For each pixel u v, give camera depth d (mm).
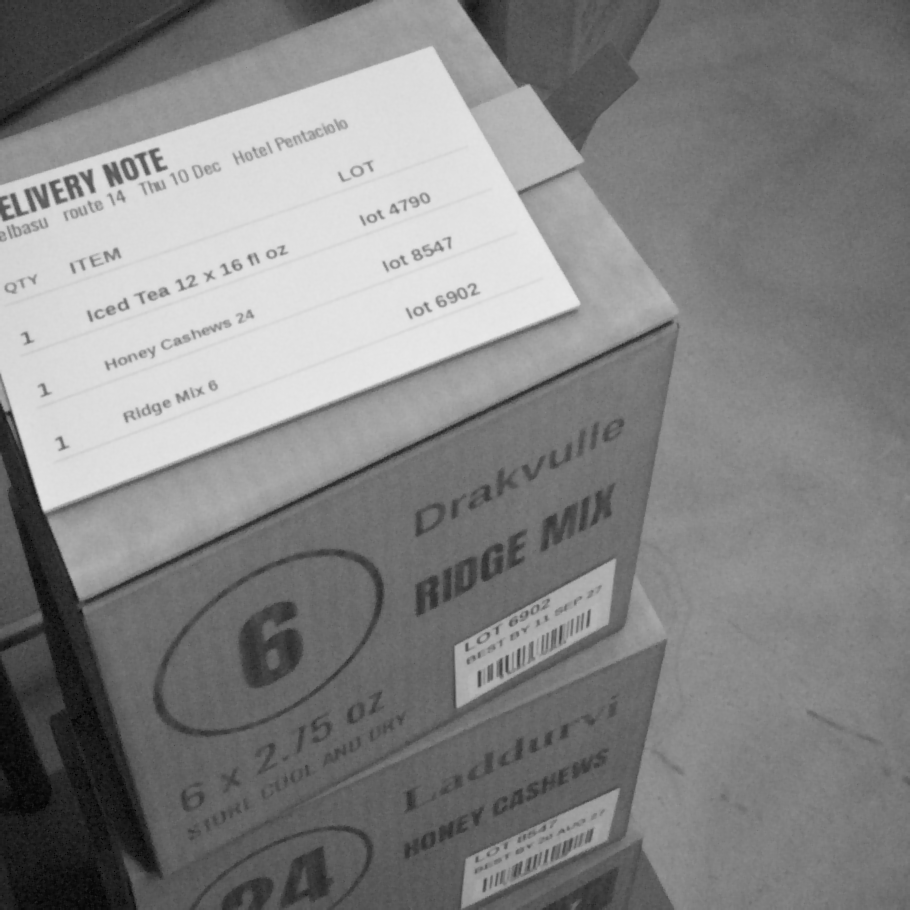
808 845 1075
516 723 696
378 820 703
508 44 1339
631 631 702
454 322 535
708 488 1240
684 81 1507
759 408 1285
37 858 1064
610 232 564
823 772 1104
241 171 575
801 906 1051
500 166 576
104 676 515
